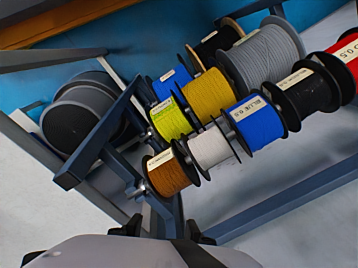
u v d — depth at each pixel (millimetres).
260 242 352
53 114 729
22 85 1033
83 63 1018
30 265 61
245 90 504
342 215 314
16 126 289
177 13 964
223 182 519
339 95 277
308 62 298
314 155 429
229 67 519
